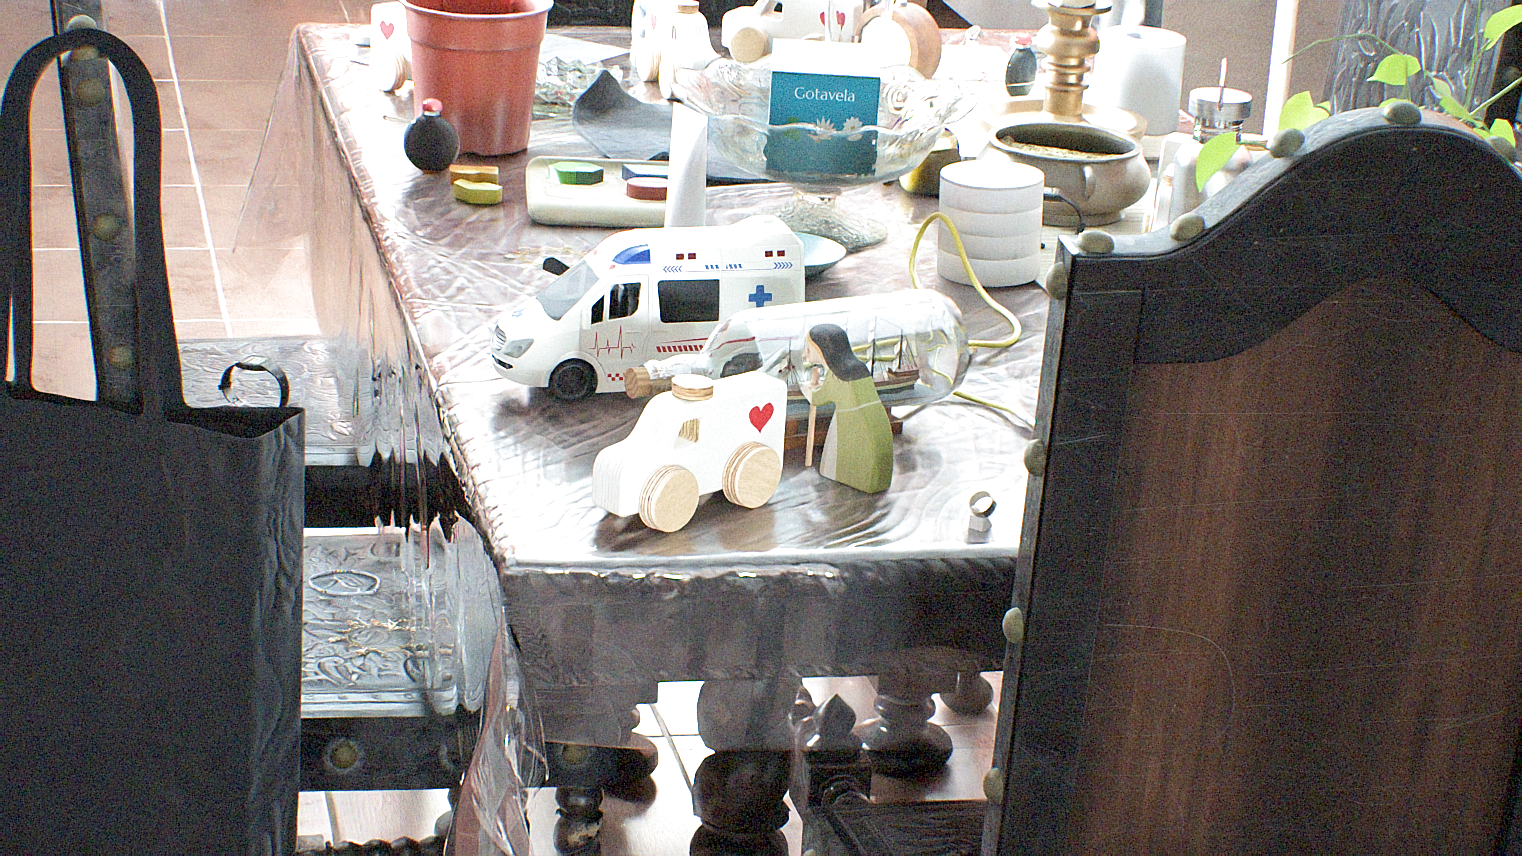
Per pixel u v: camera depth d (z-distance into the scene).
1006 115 3.775
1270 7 6.436
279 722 2.810
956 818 2.779
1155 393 2.201
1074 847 2.347
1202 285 2.153
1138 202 3.529
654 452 2.521
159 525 2.759
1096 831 2.345
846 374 2.631
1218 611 2.286
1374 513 2.277
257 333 5.445
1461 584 2.317
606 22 4.381
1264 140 3.383
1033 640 2.245
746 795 3.139
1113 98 3.804
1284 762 2.352
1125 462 2.219
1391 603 2.312
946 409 2.850
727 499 2.610
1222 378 2.206
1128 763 2.325
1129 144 3.479
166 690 2.771
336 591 3.167
